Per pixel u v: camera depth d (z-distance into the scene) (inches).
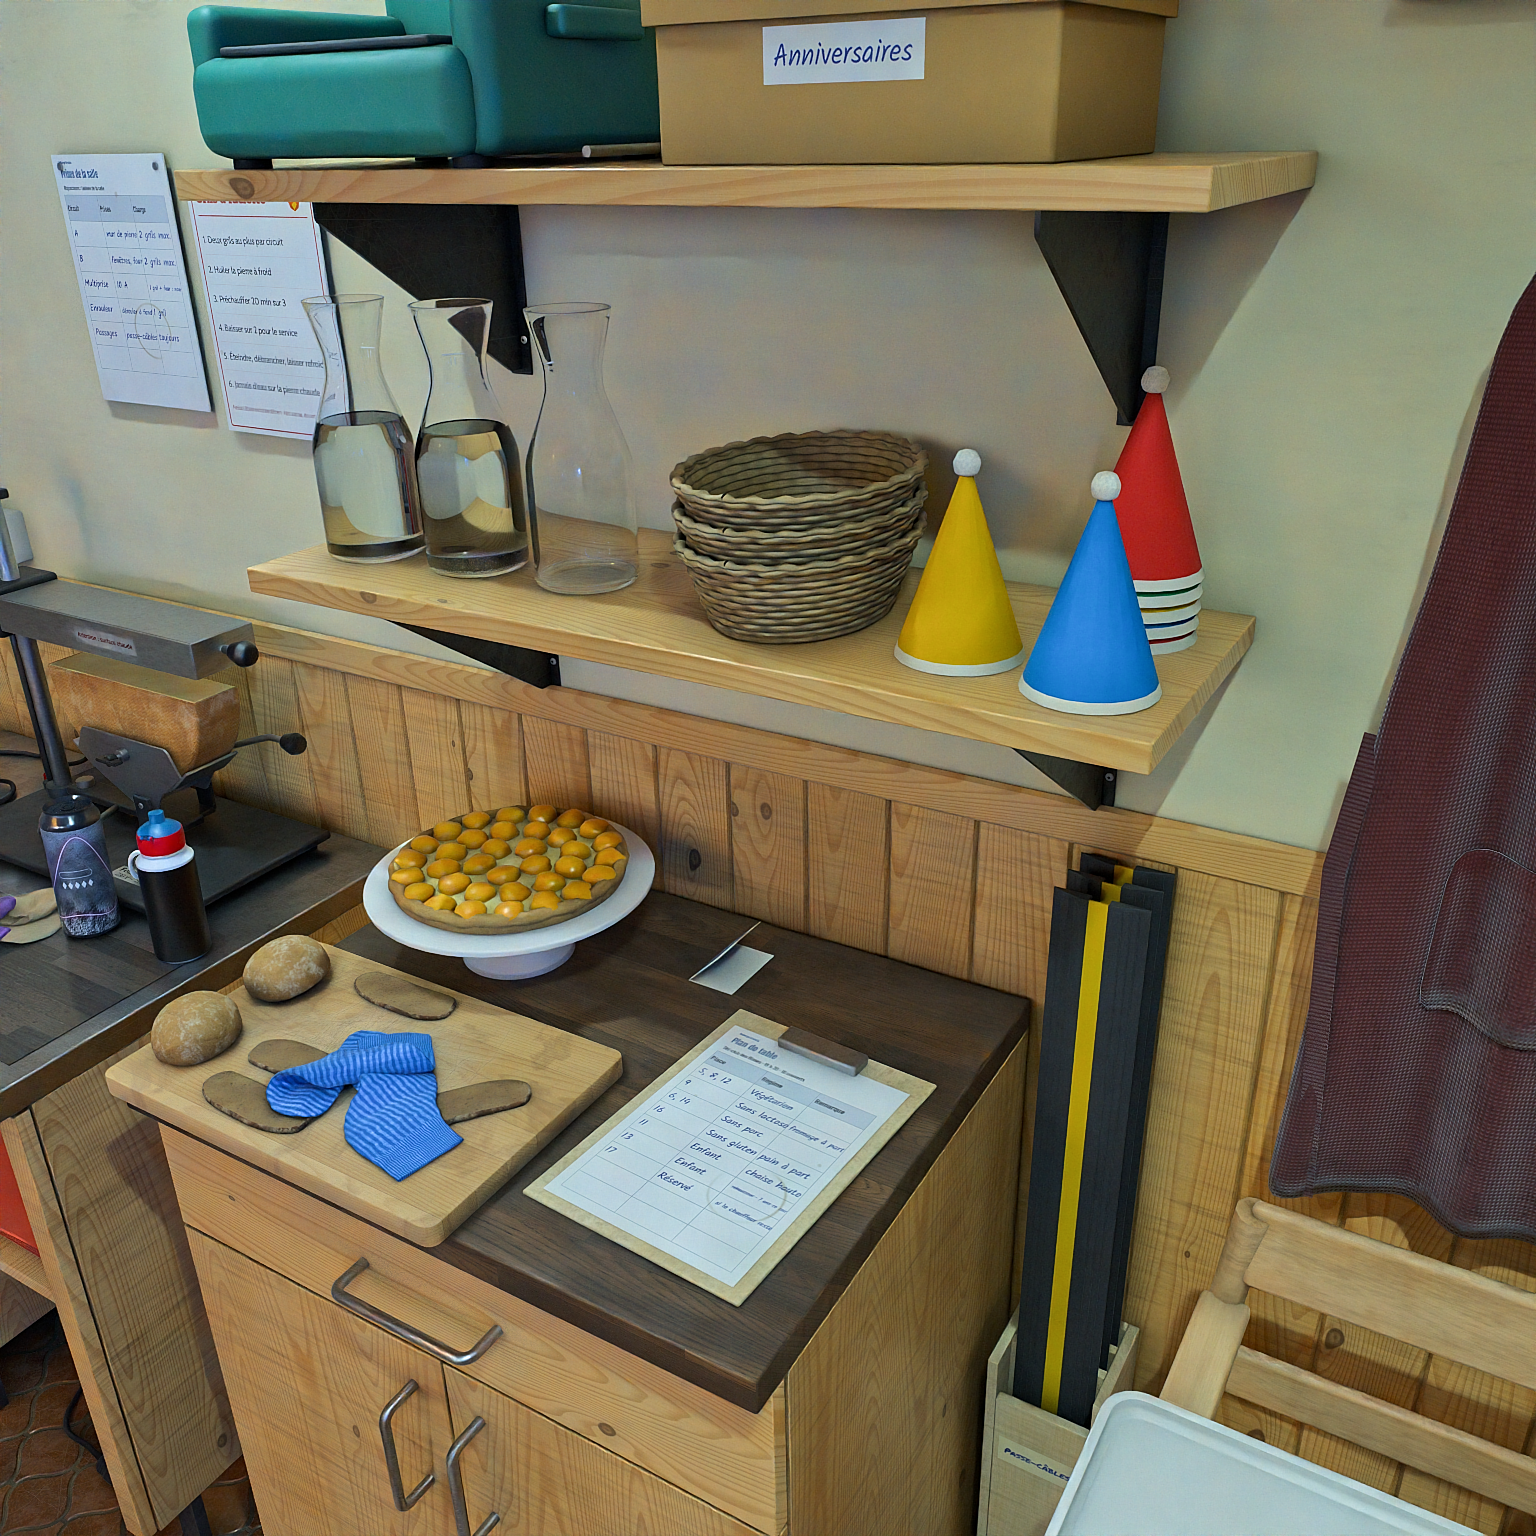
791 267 50.09
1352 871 44.92
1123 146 38.49
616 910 56.10
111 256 67.89
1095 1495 41.36
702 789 61.48
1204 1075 53.68
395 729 70.64
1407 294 40.42
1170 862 50.84
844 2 35.21
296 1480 60.62
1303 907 49.01
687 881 64.07
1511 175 38.07
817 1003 56.37
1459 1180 46.85
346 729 72.69
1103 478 37.71
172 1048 51.41
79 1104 59.42
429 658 67.36
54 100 66.51
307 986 55.81
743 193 37.13
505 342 56.72
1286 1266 46.16
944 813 55.34
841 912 59.98
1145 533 42.01
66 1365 82.67
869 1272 45.92
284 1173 47.37
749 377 52.66
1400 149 39.17
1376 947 45.40
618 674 61.68
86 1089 59.57
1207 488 45.43
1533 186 37.91
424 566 53.35
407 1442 53.93
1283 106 40.26
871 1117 49.58
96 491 76.35
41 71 66.23
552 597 49.51
